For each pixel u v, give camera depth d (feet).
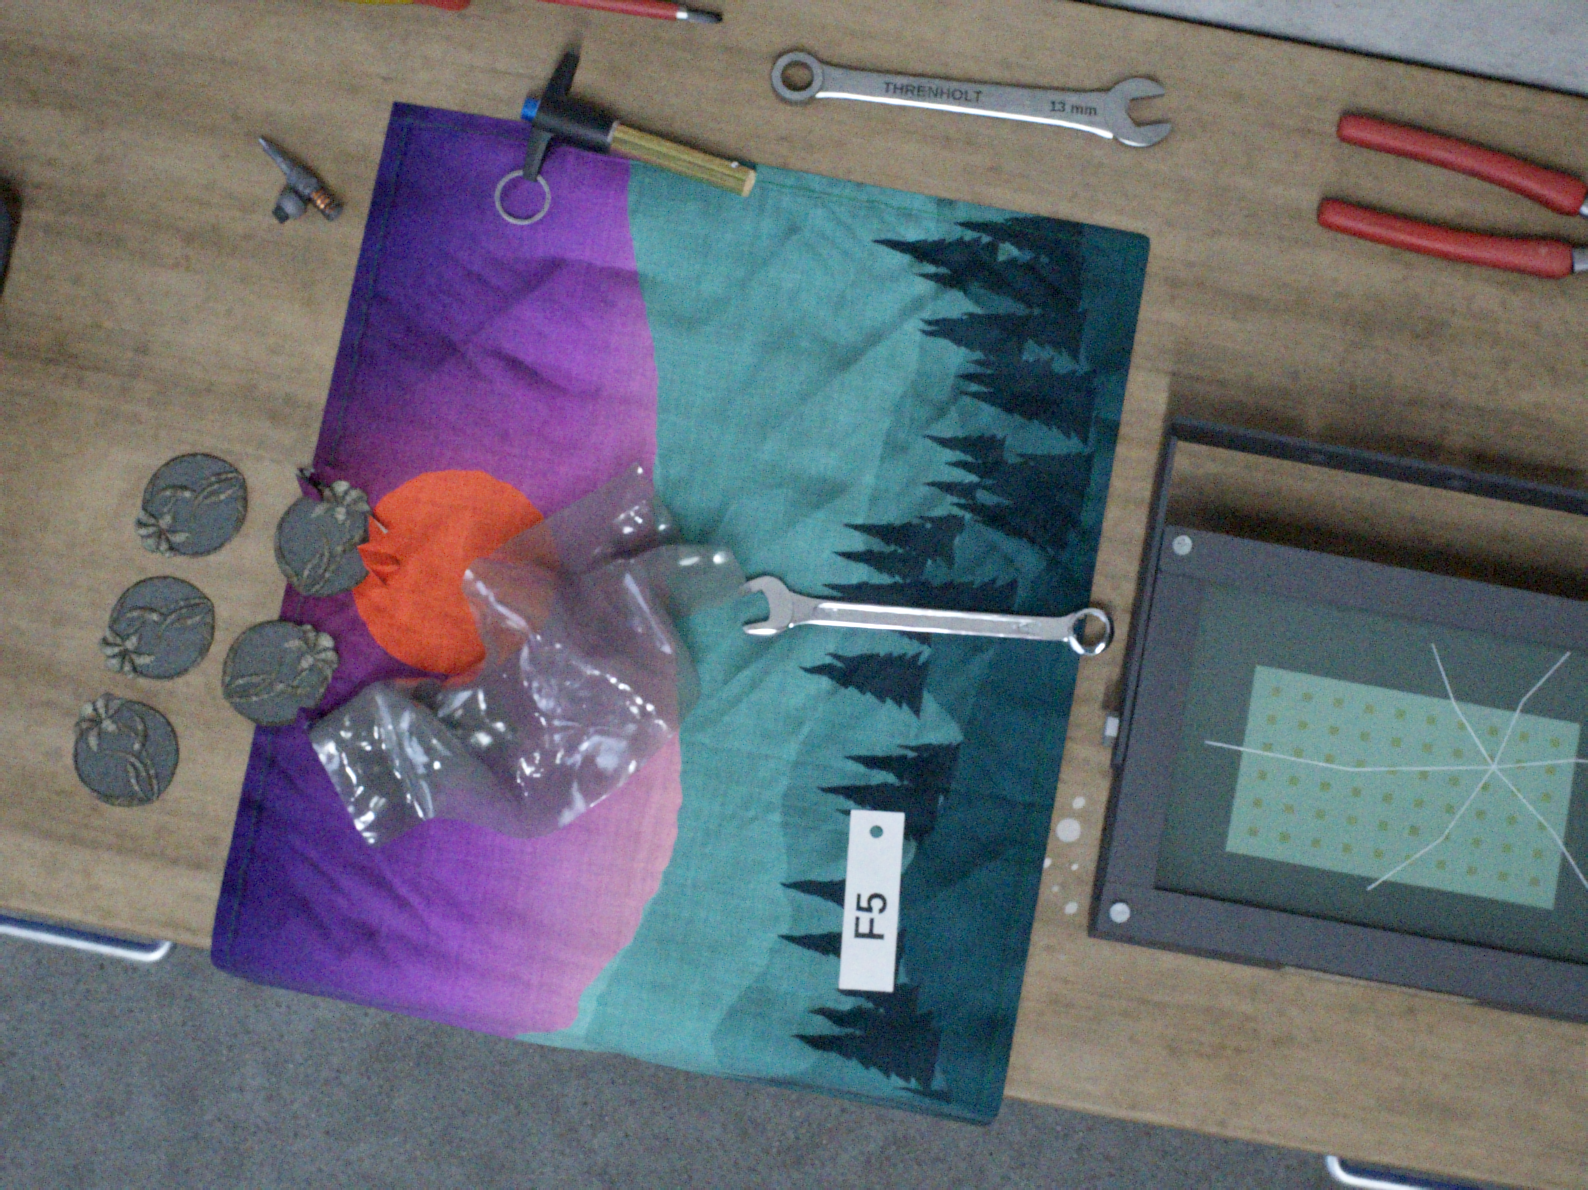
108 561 4.670
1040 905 4.594
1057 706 4.640
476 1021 4.648
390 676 4.640
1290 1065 4.557
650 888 4.589
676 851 4.599
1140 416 4.723
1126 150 4.795
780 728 4.633
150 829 4.601
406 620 4.653
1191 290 4.758
